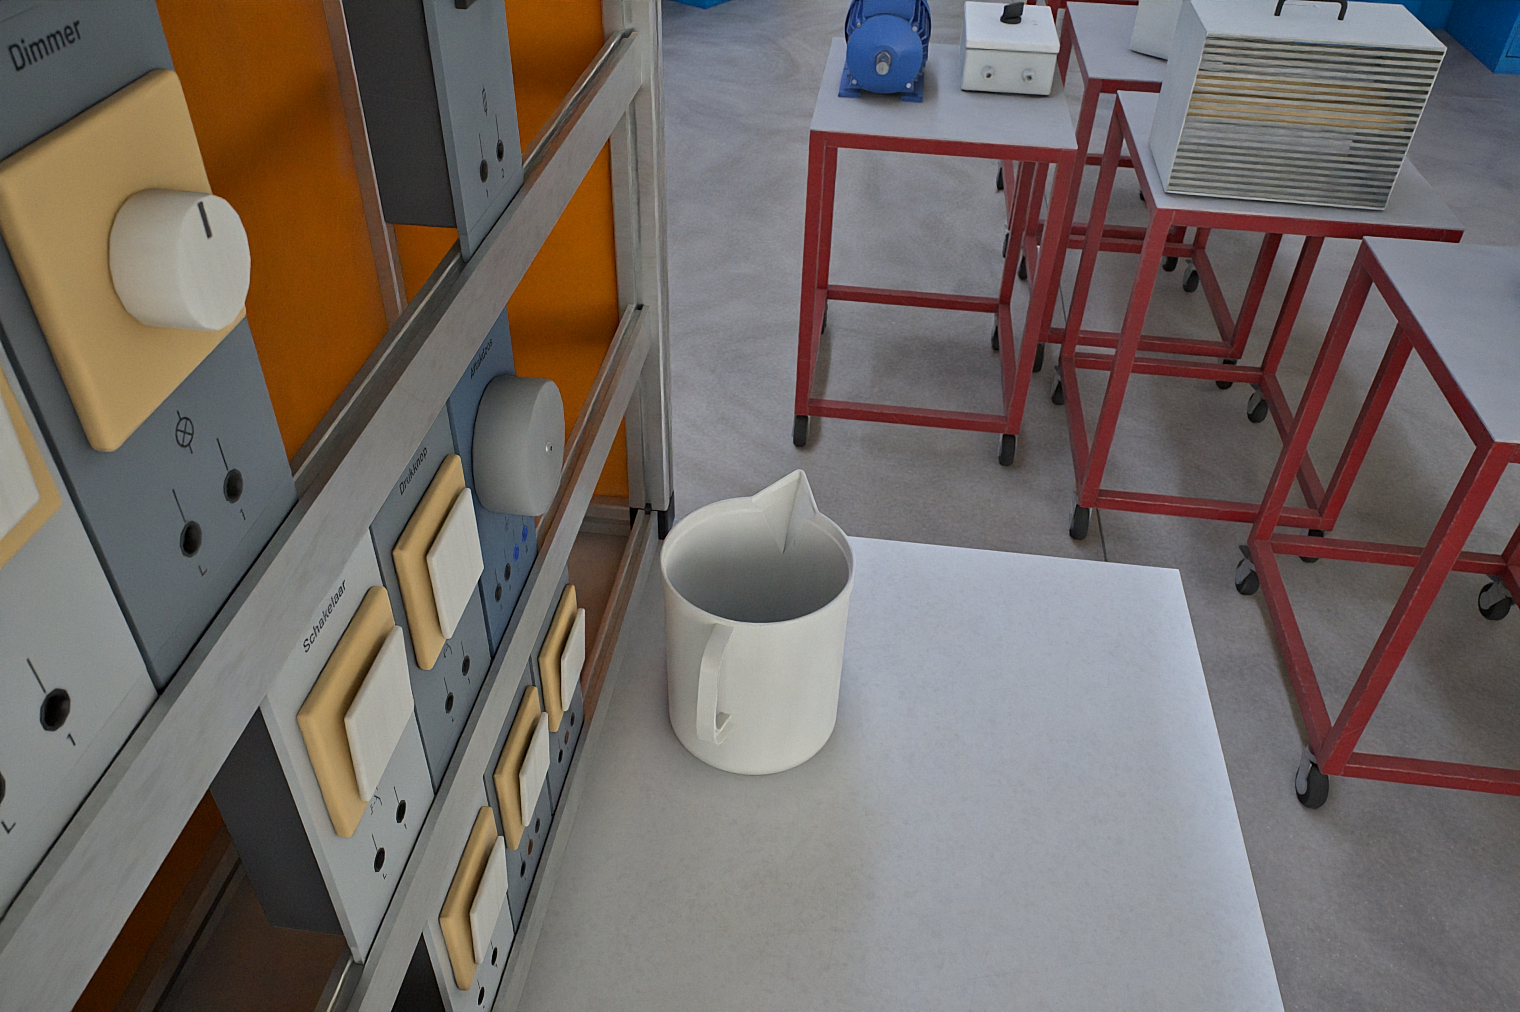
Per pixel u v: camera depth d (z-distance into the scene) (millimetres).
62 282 289
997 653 1111
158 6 715
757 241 3490
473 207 596
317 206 941
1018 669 1095
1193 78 1857
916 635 1127
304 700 462
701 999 831
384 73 547
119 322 313
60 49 292
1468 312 1674
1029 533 2438
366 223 1033
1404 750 2002
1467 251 1833
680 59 4805
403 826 584
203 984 830
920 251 3466
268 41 843
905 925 882
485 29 588
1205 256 3196
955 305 2972
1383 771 1807
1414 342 1657
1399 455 2697
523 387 642
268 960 846
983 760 1008
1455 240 1915
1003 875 918
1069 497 2539
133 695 348
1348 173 1906
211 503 380
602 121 813
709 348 2994
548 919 878
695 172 3887
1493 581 2236
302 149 908
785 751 975
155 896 808
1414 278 1754
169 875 823
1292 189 1936
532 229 675
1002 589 1182
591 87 815
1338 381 2947
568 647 837
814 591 1027
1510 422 1450
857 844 937
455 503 580
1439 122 4452
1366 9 1925
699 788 977
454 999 699
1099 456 2268
